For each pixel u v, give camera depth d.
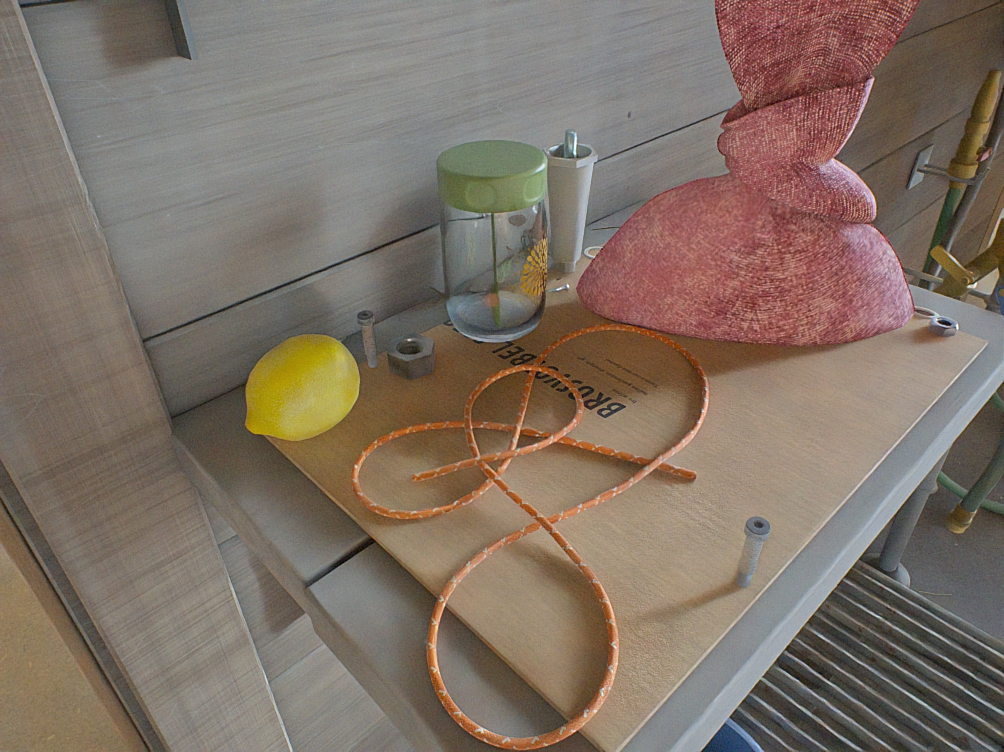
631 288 0.530
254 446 0.453
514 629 0.339
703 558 0.370
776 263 0.484
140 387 0.437
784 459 0.428
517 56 0.560
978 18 1.233
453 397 0.481
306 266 0.506
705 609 0.346
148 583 0.501
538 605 0.349
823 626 1.302
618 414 0.464
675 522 0.390
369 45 0.470
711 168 0.829
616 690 0.313
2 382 0.382
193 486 0.495
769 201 0.480
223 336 0.483
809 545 0.381
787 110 0.447
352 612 0.353
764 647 0.335
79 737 1.202
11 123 0.338
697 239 0.494
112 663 0.530
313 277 0.516
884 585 1.376
